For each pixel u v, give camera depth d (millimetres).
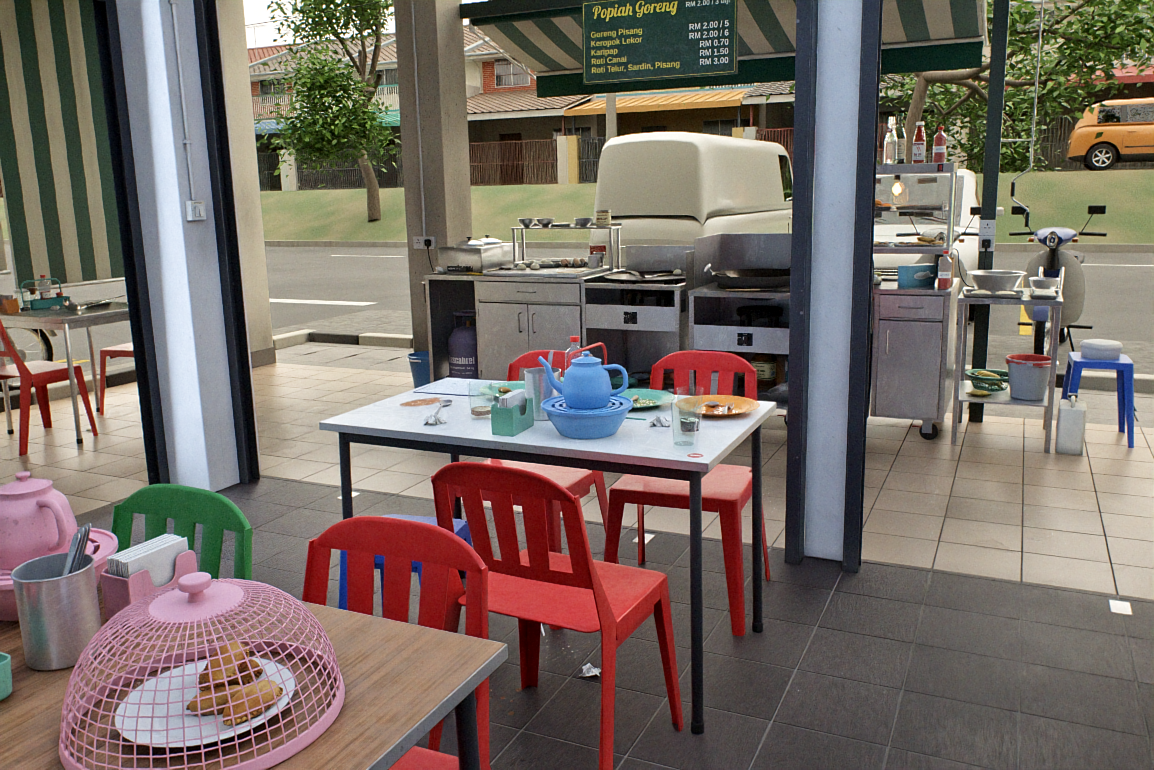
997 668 2768
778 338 5400
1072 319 7318
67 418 6204
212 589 1240
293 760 1131
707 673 2785
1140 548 3640
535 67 7474
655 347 6437
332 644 1419
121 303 6049
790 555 3565
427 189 6693
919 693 2654
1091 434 5255
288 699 1229
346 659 1373
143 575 1499
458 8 6641
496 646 1401
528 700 2662
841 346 3423
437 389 3201
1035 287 5108
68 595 1351
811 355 3476
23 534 1513
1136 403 5948
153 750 1158
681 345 5703
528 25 6641
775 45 6635
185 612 1174
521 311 6059
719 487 3105
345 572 2633
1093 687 2660
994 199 5312
